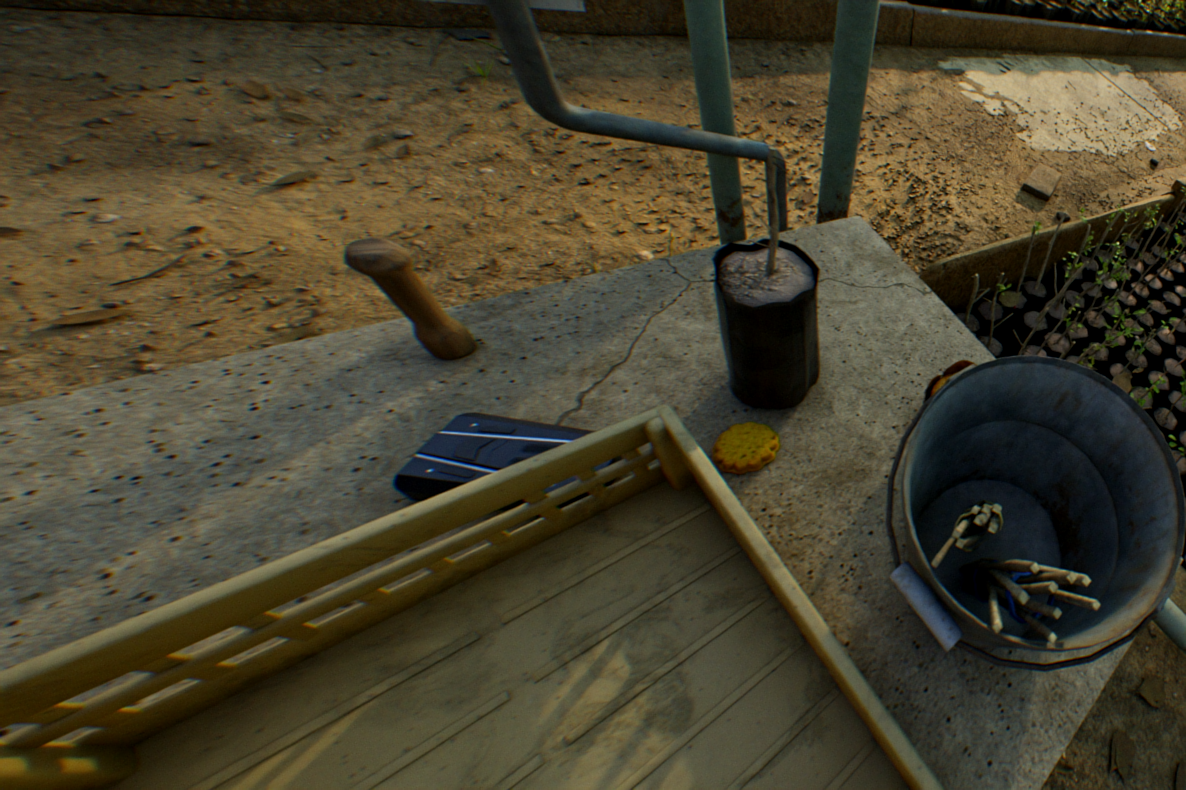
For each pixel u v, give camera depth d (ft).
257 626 0.928
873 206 4.384
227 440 1.219
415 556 1.069
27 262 2.048
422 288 1.346
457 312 1.596
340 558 0.930
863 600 1.546
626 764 1.139
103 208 2.255
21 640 0.950
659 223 3.393
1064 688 1.619
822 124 4.795
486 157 3.177
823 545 1.597
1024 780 1.433
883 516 1.726
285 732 0.990
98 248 2.161
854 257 2.428
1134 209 5.932
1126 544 1.532
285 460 1.237
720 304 1.431
